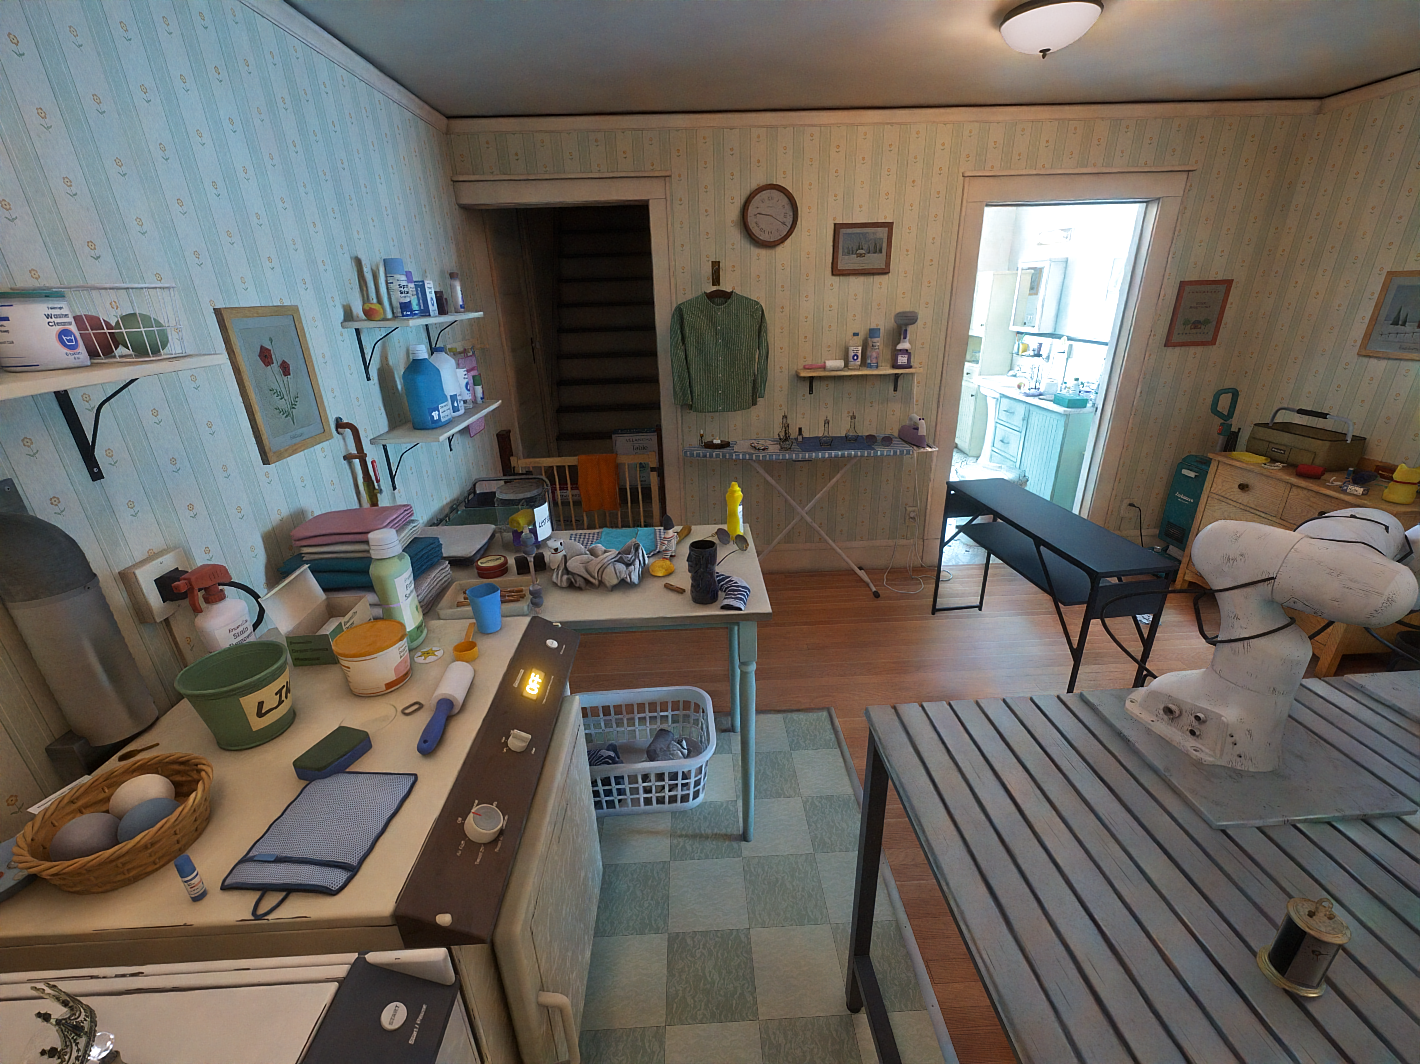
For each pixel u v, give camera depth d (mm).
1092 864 850
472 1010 824
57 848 775
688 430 3431
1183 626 3072
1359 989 693
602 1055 1415
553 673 1274
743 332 2998
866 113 2860
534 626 1382
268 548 1555
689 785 2173
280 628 1223
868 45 2129
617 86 2477
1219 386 3454
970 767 1026
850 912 1721
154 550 1227
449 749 1011
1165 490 3687
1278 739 974
